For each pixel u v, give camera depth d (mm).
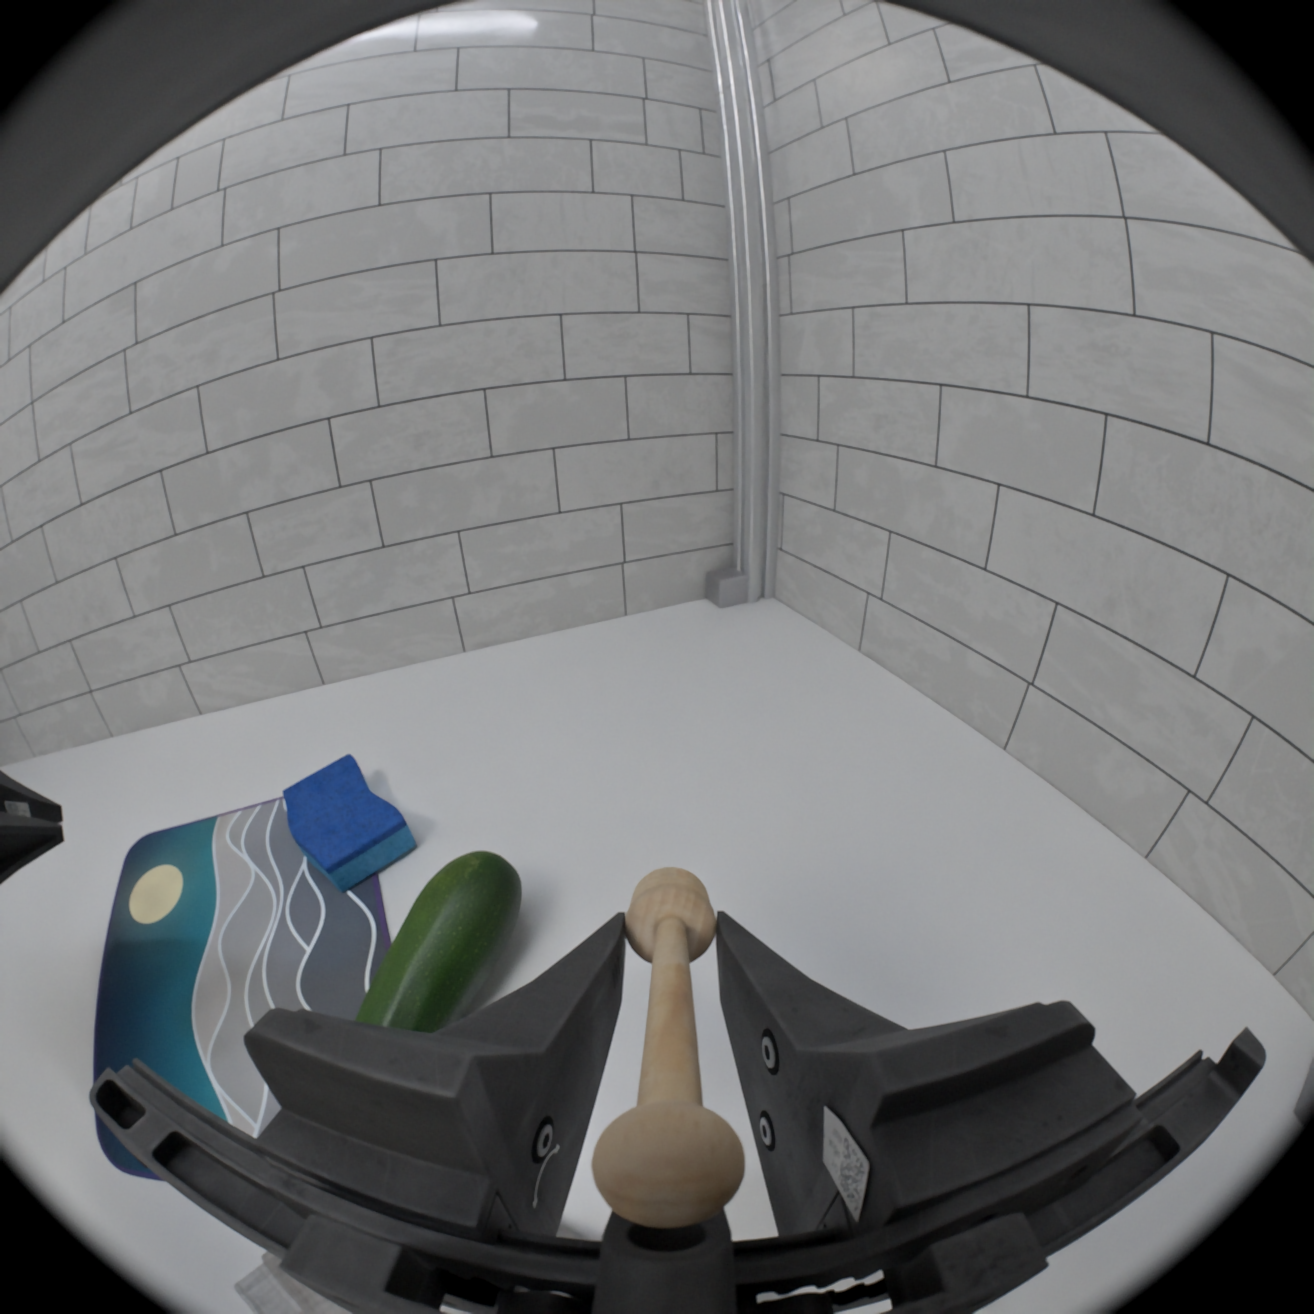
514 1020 60
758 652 519
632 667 506
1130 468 208
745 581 612
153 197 198
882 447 414
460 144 319
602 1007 79
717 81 346
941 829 293
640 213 416
